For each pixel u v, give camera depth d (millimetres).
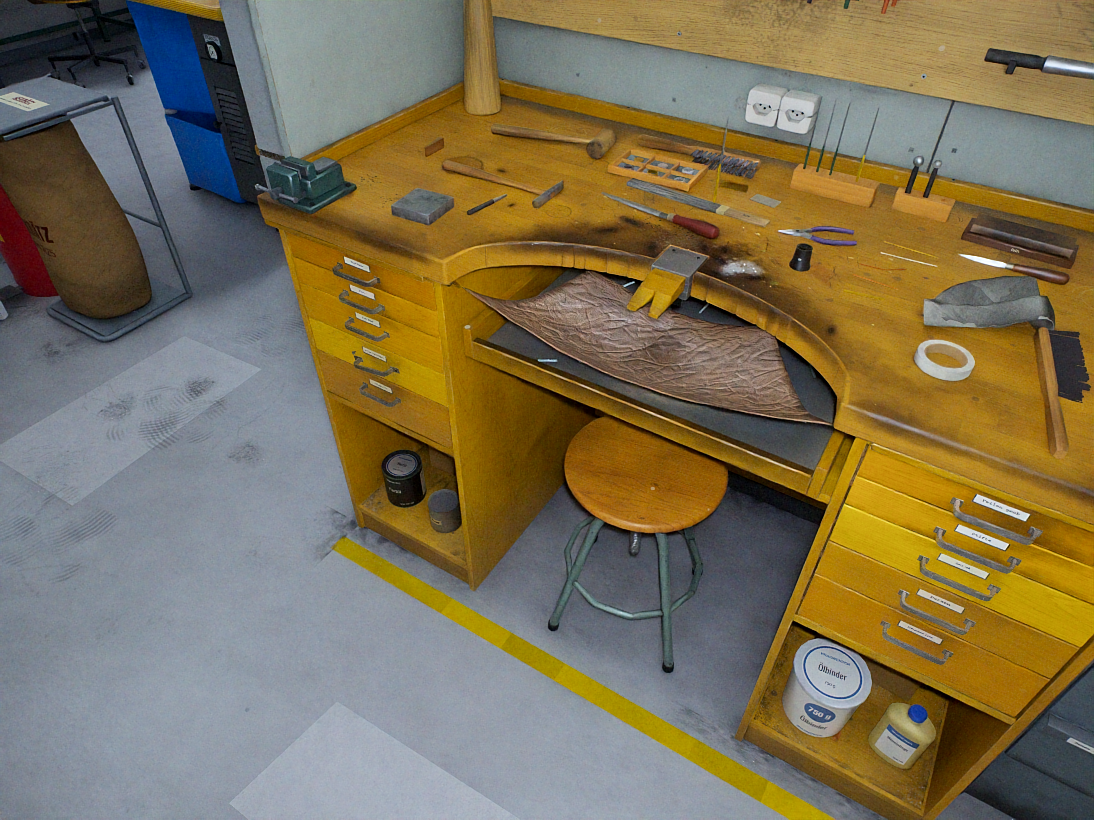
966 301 1068
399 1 1481
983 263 1190
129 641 1762
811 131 1438
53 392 2434
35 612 1820
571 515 2057
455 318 1328
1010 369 988
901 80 1285
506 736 1598
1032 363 998
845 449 1215
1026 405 934
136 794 1506
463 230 1263
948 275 1163
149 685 1680
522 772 1542
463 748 1578
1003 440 887
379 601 1848
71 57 4584
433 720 1623
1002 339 1038
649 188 1369
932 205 1288
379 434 1923
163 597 1853
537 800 1502
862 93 1352
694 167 1435
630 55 1545
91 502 2083
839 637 1225
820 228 1261
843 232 1257
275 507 2073
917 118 1327
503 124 1565
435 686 1682
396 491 1911
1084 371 949
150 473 2167
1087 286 1141
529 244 1235
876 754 1482
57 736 1593
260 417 2349
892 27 1247
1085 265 1187
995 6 1158
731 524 2036
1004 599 1002
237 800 1498
